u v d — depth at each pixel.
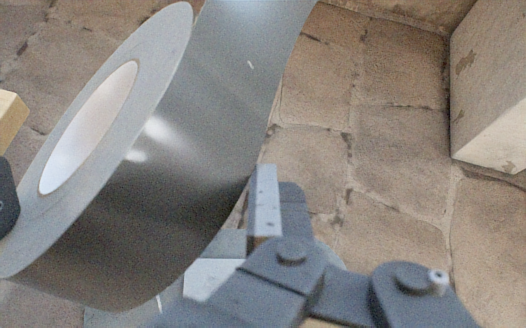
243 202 1.053
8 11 1.239
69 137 0.130
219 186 0.089
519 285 1.046
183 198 0.084
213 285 0.651
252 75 0.101
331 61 1.319
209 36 0.093
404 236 1.067
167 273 0.090
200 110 0.085
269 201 0.082
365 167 1.150
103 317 0.616
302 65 1.294
